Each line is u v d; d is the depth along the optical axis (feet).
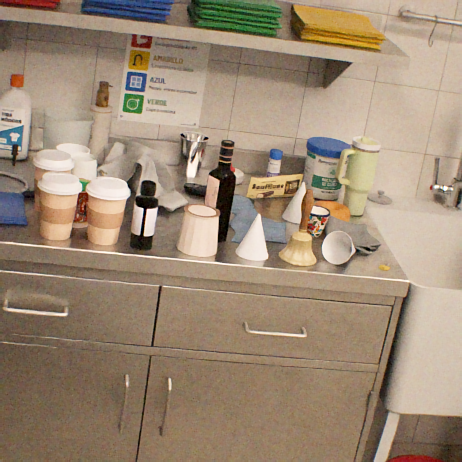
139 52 8.509
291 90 8.787
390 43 8.175
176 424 7.636
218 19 7.618
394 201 9.079
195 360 7.438
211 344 7.400
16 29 8.326
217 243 7.270
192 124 8.803
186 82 8.653
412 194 9.286
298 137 8.959
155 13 7.547
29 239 6.974
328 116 8.913
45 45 8.406
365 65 8.768
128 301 7.197
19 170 8.175
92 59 8.497
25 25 8.321
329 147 8.497
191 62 8.590
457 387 7.844
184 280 7.180
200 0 7.550
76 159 7.618
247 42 7.575
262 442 7.782
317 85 8.778
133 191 8.124
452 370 7.765
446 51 8.791
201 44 8.539
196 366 7.458
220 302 7.276
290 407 7.684
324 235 7.859
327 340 7.491
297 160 8.959
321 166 8.497
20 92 8.184
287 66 8.700
